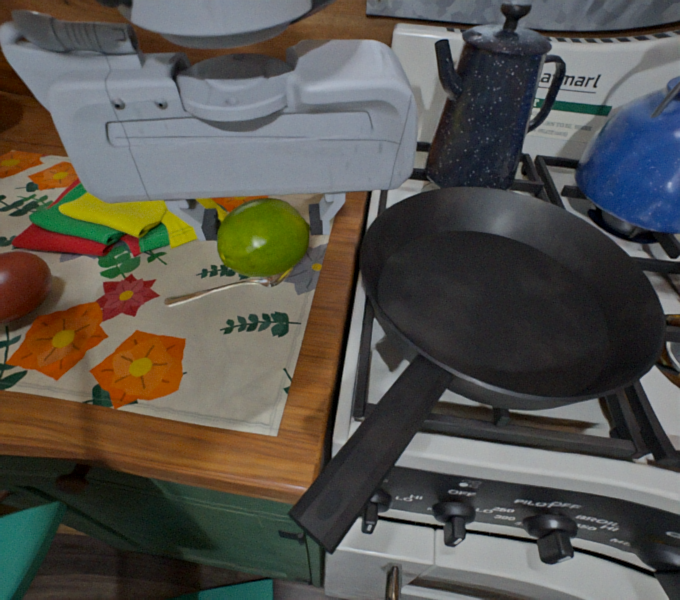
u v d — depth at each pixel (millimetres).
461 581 461
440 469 318
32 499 577
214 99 188
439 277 392
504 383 311
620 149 462
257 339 380
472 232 446
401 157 227
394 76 191
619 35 578
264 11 147
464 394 295
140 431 313
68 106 187
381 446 223
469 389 277
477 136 456
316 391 344
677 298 454
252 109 186
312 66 192
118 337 375
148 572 967
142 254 457
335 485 205
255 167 226
